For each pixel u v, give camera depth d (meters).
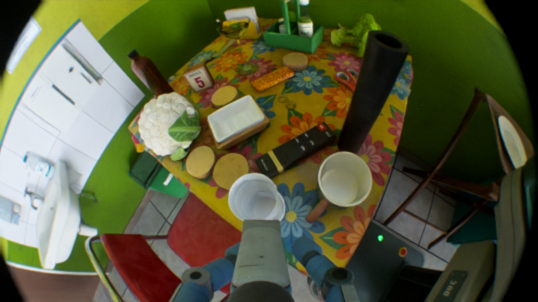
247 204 0.307
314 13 0.606
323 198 0.271
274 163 0.343
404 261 0.579
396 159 1.021
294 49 0.507
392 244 0.634
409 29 0.399
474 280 0.081
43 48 0.226
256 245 0.070
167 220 1.171
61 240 0.373
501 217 0.069
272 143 0.386
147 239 0.538
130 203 1.101
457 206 0.742
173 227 0.663
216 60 0.573
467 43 0.240
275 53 0.523
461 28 0.219
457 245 0.591
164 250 1.082
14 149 0.245
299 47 0.488
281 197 0.314
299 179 0.343
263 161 0.349
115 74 0.639
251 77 0.490
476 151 0.499
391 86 0.164
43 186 0.453
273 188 0.259
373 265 0.620
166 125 0.339
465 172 0.645
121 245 0.372
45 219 0.422
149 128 0.329
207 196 0.366
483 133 0.408
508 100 0.192
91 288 0.933
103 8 0.376
